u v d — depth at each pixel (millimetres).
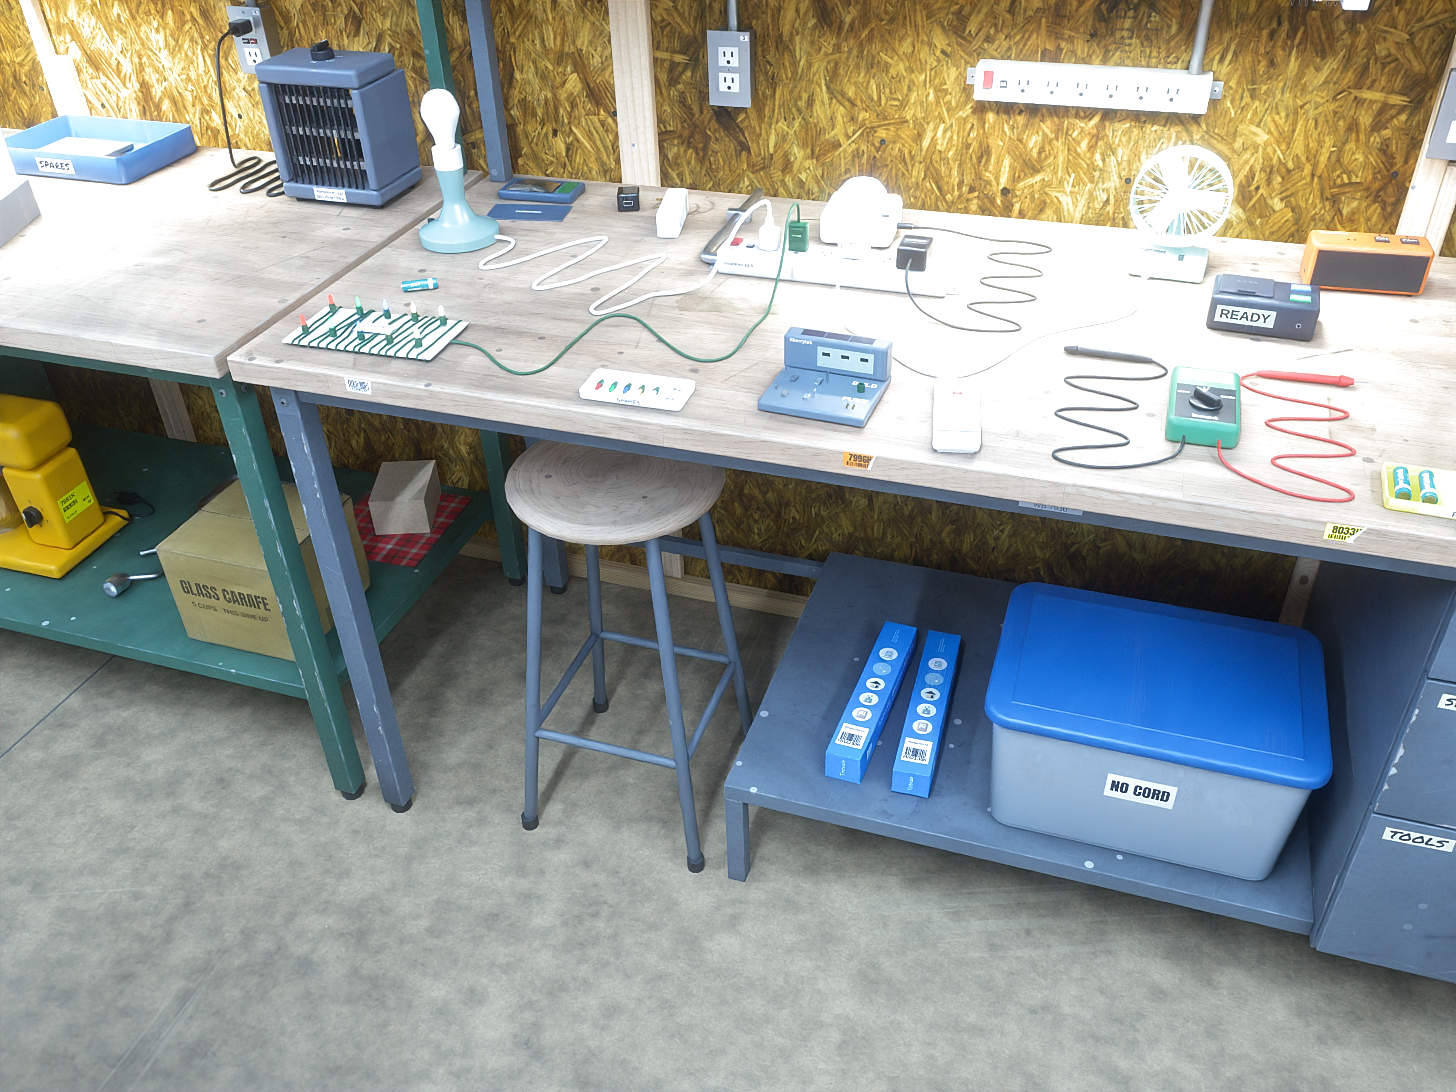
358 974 1873
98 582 2348
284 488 2224
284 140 2016
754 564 2418
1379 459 1312
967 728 1957
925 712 1916
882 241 1812
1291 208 1811
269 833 2109
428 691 2394
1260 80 1730
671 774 2194
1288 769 1551
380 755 2054
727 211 1926
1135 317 1612
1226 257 1763
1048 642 1762
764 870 2013
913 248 1650
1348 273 1635
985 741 1932
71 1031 1808
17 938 1946
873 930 1911
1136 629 1780
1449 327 1562
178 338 1646
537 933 1925
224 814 2148
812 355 1474
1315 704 1645
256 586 2053
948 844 1785
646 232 1909
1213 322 1567
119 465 2702
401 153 2040
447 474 2675
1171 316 1611
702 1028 1782
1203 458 1324
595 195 2052
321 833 2106
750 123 2007
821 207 1975
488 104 2042
